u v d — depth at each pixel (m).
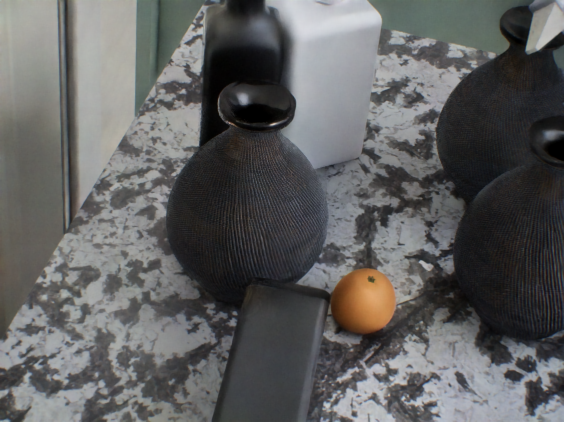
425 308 1.098
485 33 1.663
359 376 1.038
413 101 1.304
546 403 1.032
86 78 1.558
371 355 1.055
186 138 1.235
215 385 1.019
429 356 1.059
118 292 1.083
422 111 1.294
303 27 1.106
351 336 1.068
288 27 1.110
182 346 1.046
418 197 1.200
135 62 1.802
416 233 1.164
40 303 1.067
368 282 1.043
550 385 1.047
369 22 1.128
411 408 1.018
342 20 1.119
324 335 1.067
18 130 1.422
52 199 1.590
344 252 1.139
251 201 1.005
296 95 1.141
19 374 1.011
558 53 1.654
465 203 1.199
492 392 1.036
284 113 0.990
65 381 1.010
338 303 1.046
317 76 1.138
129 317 1.064
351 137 1.203
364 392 1.026
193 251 1.028
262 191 1.006
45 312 1.060
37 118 1.472
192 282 1.098
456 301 1.107
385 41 1.376
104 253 1.115
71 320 1.056
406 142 1.256
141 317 1.065
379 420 1.007
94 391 1.005
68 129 1.576
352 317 1.042
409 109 1.294
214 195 1.012
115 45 1.693
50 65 1.474
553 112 1.115
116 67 1.719
